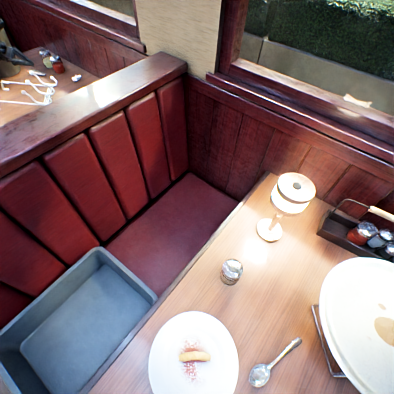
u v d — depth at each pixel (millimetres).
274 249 807
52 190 750
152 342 637
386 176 717
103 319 923
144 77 847
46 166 717
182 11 815
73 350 861
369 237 749
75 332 894
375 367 480
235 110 929
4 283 805
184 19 829
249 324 670
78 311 936
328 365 617
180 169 1310
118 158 907
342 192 856
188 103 1077
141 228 1165
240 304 701
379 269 601
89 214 928
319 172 864
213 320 657
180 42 900
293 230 853
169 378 586
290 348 632
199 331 649
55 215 805
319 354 634
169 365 602
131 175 1013
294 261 785
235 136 1016
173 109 1022
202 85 946
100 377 591
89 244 1012
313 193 620
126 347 628
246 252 797
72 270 906
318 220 882
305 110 775
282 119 817
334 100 729
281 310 695
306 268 772
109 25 1123
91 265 984
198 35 834
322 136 765
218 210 1242
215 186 1357
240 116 932
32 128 664
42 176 702
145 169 1074
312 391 588
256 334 657
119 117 820
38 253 825
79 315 928
